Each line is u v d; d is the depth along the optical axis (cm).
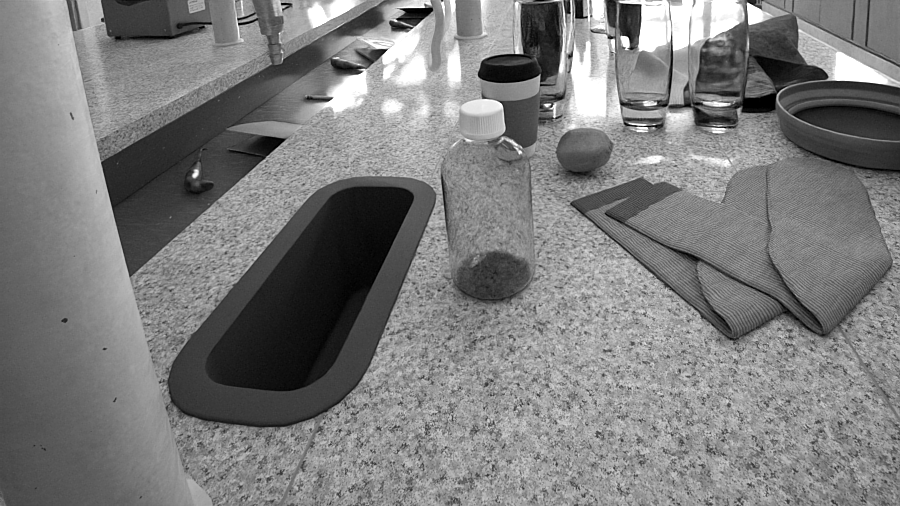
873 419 24.2
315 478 23.4
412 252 40.5
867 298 32.1
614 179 50.3
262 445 25.1
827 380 26.6
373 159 57.7
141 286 37.6
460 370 29.5
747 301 31.8
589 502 21.8
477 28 109.7
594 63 87.9
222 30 116.1
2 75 14.6
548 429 25.4
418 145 60.8
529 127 54.4
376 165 56.3
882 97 59.7
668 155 54.2
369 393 28.1
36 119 15.4
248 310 35.4
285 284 40.4
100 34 139.5
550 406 26.8
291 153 60.1
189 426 26.2
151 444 18.6
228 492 22.8
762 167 49.4
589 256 39.1
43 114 15.6
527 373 29.0
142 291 37.0
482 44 105.1
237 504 22.2
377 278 37.6
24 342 15.2
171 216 65.2
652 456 23.6
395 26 172.0
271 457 24.5
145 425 18.4
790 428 24.3
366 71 91.4
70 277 16.2
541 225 43.6
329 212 49.3
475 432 25.5
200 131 86.6
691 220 41.5
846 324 30.2
